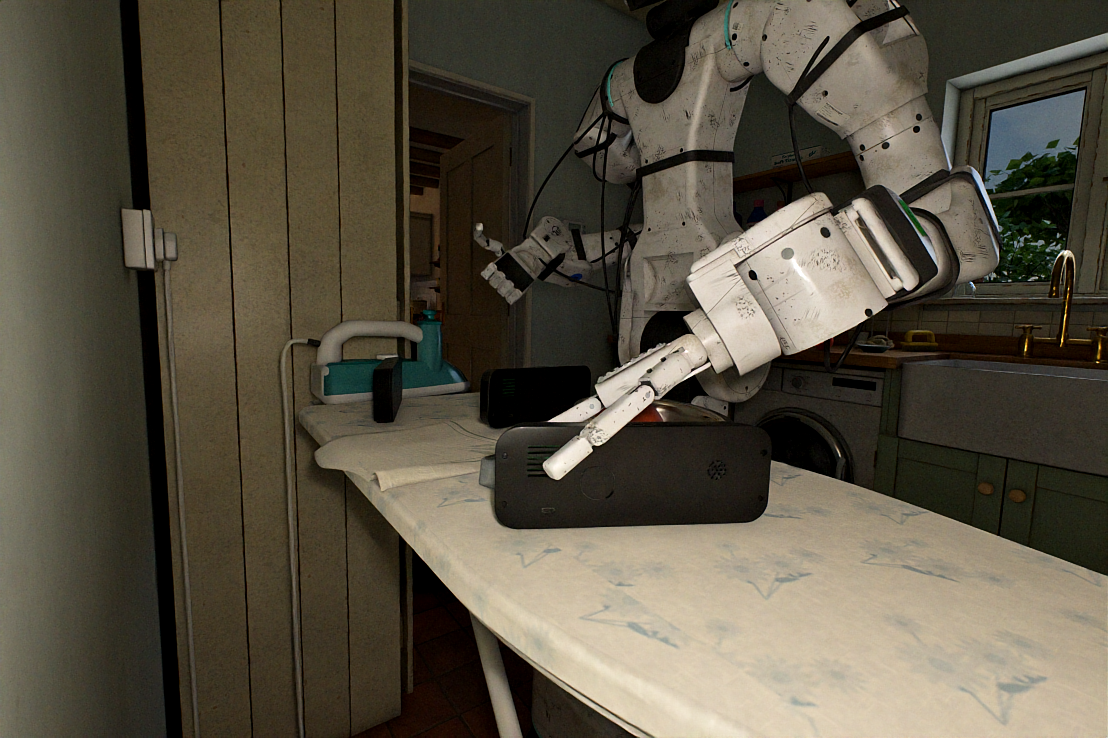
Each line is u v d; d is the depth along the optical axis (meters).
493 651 0.607
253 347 1.021
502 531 0.348
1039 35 1.818
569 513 0.350
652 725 0.205
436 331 0.958
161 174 0.911
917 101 0.586
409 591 1.274
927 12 2.087
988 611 0.265
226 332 0.992
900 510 0.404
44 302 0.334
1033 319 1.857
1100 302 1.700
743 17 0.653
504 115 2.516
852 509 0.403
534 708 0.976
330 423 0.659
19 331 0.284
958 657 0.228
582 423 0.359
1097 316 1.725
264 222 1.011
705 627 0.246
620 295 0.912
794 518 0.383
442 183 3.218
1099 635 0.247
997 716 0.195
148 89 0.890
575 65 2.545
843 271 0.342
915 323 2.161
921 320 2.143
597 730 0.810
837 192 2.406
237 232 0.986
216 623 1.032
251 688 1.082
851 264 0.346
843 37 0.561
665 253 0.823
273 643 1.099
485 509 0.386
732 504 0.364
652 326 0.875
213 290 0.973
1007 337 1.909
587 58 2.583
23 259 0.297
